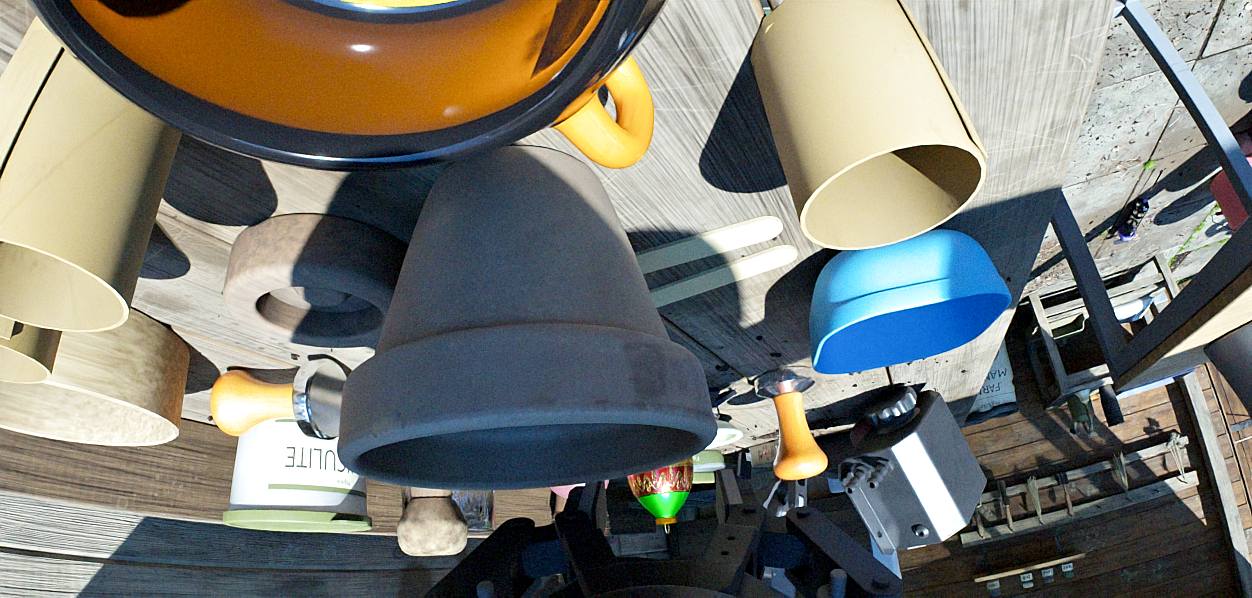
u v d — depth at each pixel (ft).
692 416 0.488
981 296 0.929
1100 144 5.123
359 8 0.394
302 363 1.175
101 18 0.212
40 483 1.064
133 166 0.352
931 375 1.877
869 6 0.446
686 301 1.073
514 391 0.420
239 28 0.328
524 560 0.632
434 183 0.644
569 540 0.576
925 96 0.403
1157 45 2.753
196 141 0.549
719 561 0.518
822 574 0.546
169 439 1.045
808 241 0.908
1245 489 7.377
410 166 0.323
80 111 0.313
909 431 1.744
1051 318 8.871
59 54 0.312
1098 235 7.163
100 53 0.213
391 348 0.461
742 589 0.499
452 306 0.487
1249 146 5.218
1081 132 4.928
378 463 0.588
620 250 0.591
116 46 0.222
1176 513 7.925
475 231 0.536
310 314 0.851
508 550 0.588
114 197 0.333
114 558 1.250
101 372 0.775
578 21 0.305
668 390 0.476
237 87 0.298
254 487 1.288
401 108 0.344
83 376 0.744
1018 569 8.612
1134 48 3.857
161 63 0.252
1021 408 9.961
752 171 0.724
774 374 1.532
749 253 0.926
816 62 0.444
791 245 0.915
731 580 0.471
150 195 0.376
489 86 0.338
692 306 1.097
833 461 2.660
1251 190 2.284
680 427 0.486
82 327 0.381
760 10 0.500
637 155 0.366
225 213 0.672
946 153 0.487
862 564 0.510
